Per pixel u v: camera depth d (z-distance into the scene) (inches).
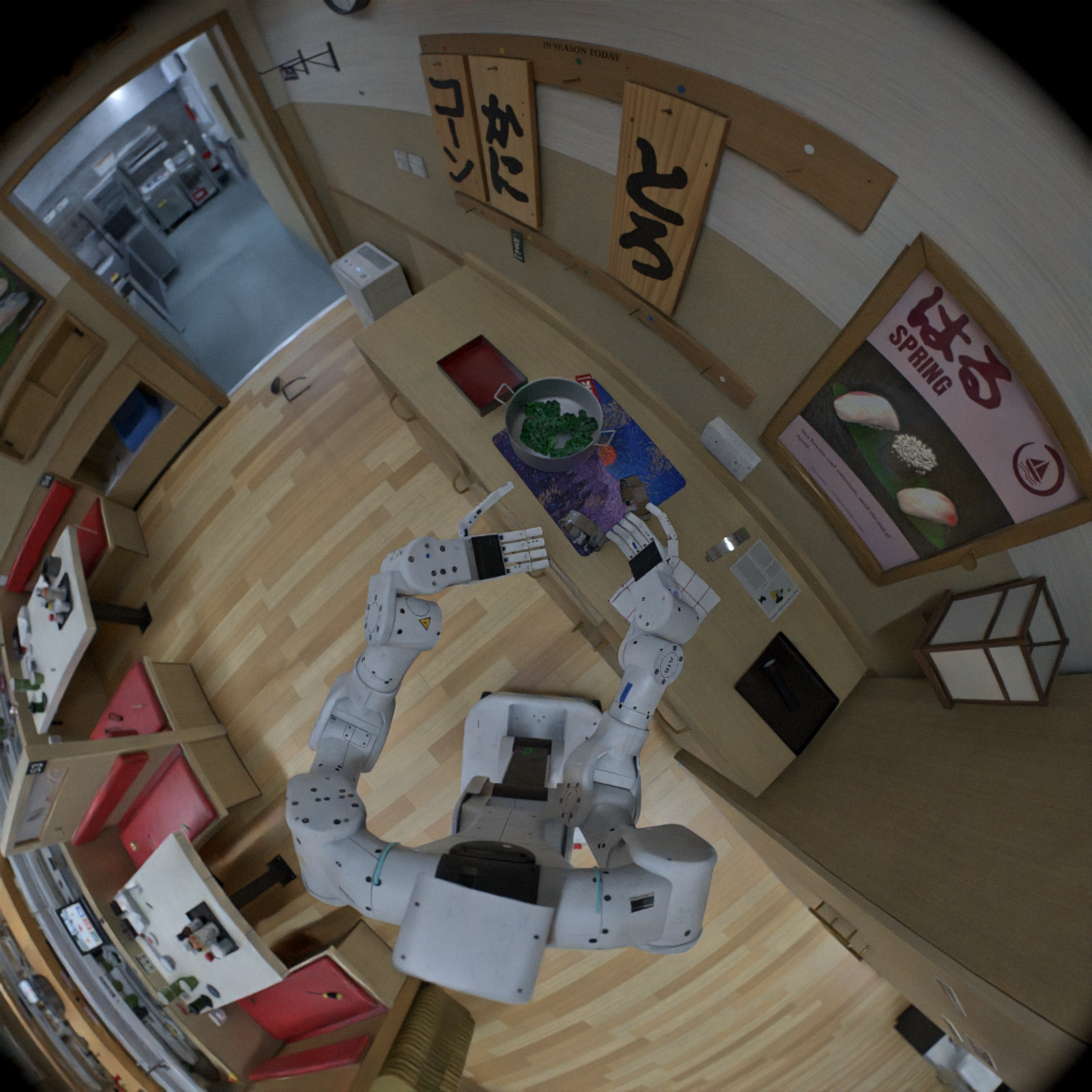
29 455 43.09
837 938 26.19
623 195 21.17
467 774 56.32
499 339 44.54
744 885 64.78
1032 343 8.09
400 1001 52.94
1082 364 5.94
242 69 19.48
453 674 73.30
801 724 36.72
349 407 82.67
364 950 58.81
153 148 64.00
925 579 24.62
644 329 34.19
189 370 68.43
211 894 41.71
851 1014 54.64
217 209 109.65
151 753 52.00
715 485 40.87
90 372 46.62
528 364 43.79
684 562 39.79
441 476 79.00
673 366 35.16
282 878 65.08
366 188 47.61
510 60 13.92
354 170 44.30
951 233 8.23
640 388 40.73
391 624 22.06
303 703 73.31
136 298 57.41
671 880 15.81
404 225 50.15
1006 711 17.16
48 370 37.22
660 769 69.46
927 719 24.94
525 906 11.70
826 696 37.00
